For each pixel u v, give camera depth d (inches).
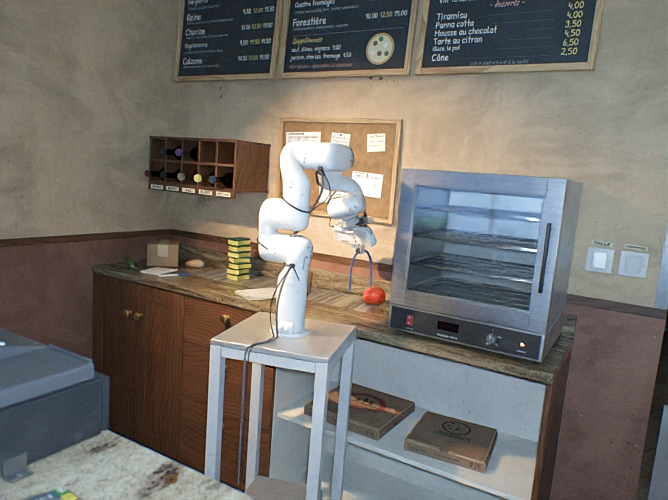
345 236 83.13
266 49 97.86
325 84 94.60
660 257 71.08
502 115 79.76
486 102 80.77
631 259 72.20
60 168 93.45
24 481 32.22
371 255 92.93
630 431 74.66
